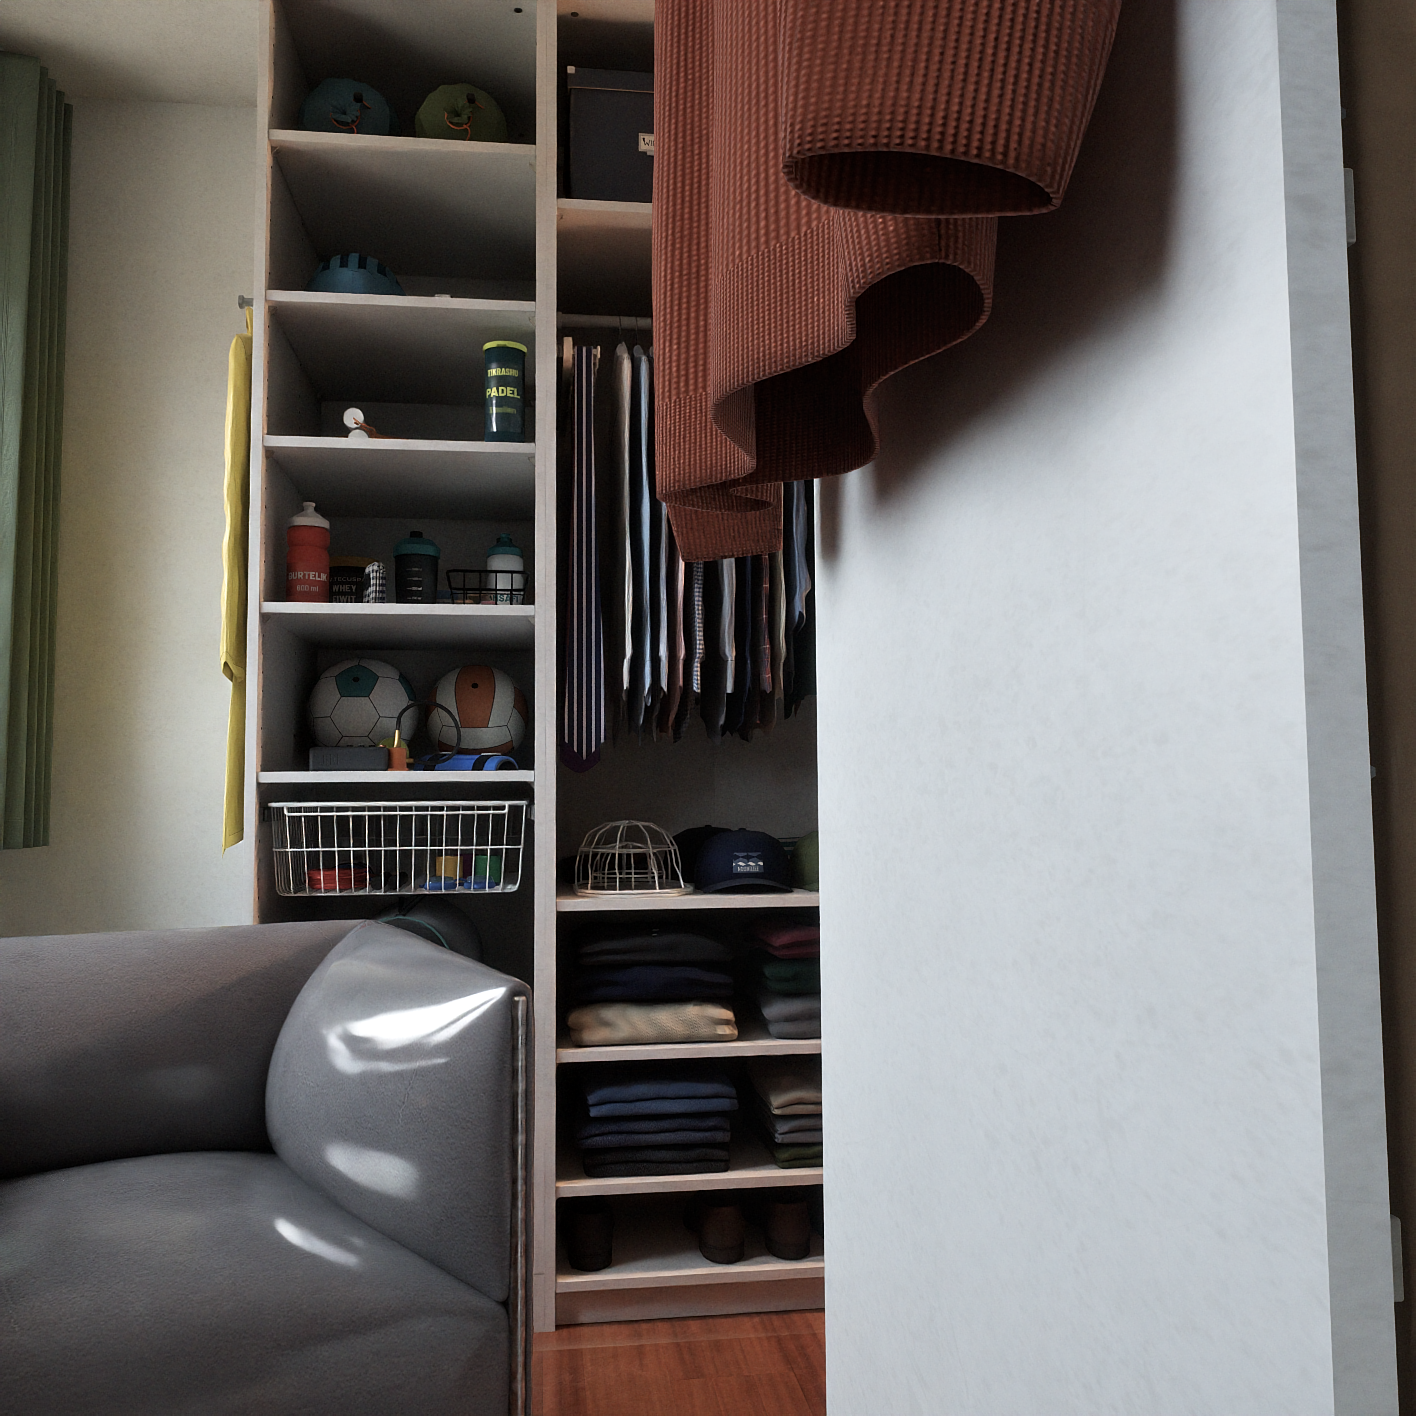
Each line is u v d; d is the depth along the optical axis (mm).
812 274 507
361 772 2094
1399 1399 331
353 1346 1087
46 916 2560
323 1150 1301
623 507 2281
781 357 519
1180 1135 392
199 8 2386
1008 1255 535
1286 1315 337
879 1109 737
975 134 334
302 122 2262
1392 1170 336
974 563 579
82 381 2645
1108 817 442
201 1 2364
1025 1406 516
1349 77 357
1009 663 536
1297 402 335
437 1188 1175
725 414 613
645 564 2226
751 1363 1947
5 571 2373
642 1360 1960
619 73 2261
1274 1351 342
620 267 2461
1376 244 355
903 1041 689
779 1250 2169
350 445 2129
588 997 2155
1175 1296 395
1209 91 377
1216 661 372
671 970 2169
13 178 2419
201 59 2552
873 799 752
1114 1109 437
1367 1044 325
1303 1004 330
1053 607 490
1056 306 488
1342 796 329
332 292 2210
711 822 2728
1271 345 345
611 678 2608
